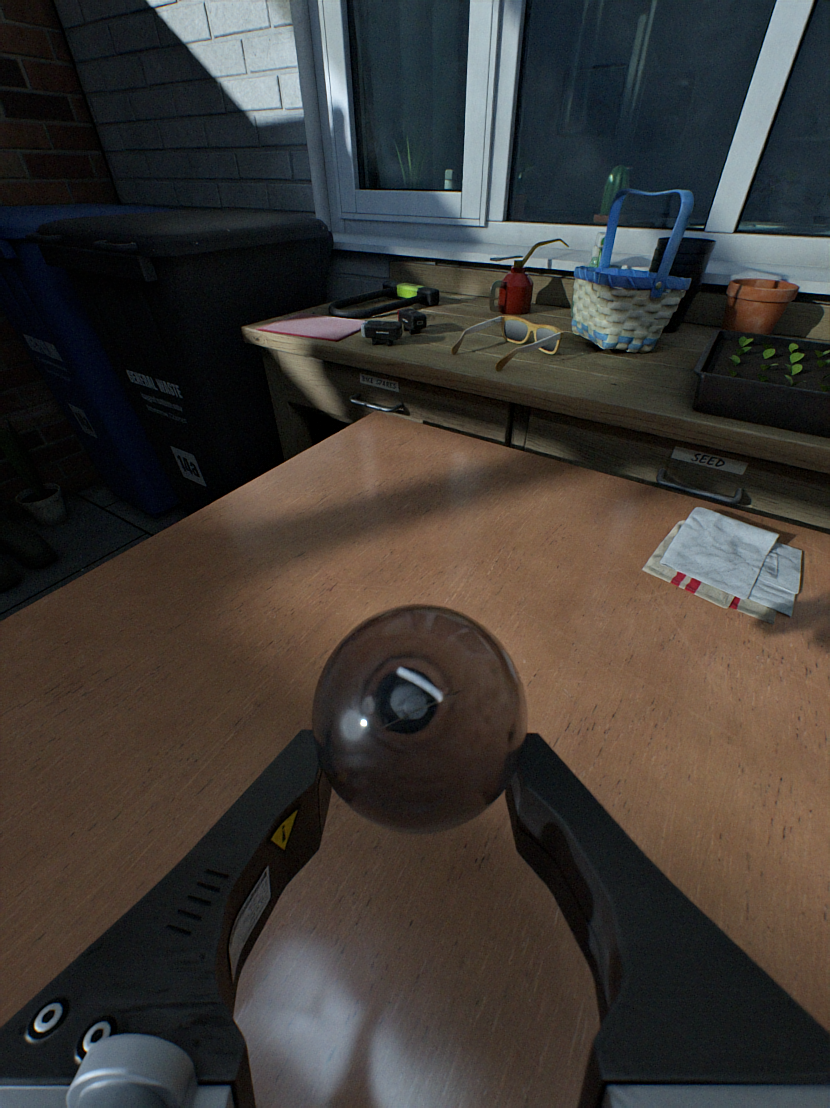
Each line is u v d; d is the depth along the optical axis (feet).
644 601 1.467
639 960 0.290
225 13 3.907
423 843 0.936
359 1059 0.708
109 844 0.933
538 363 2.578
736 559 1.585
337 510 1.858
